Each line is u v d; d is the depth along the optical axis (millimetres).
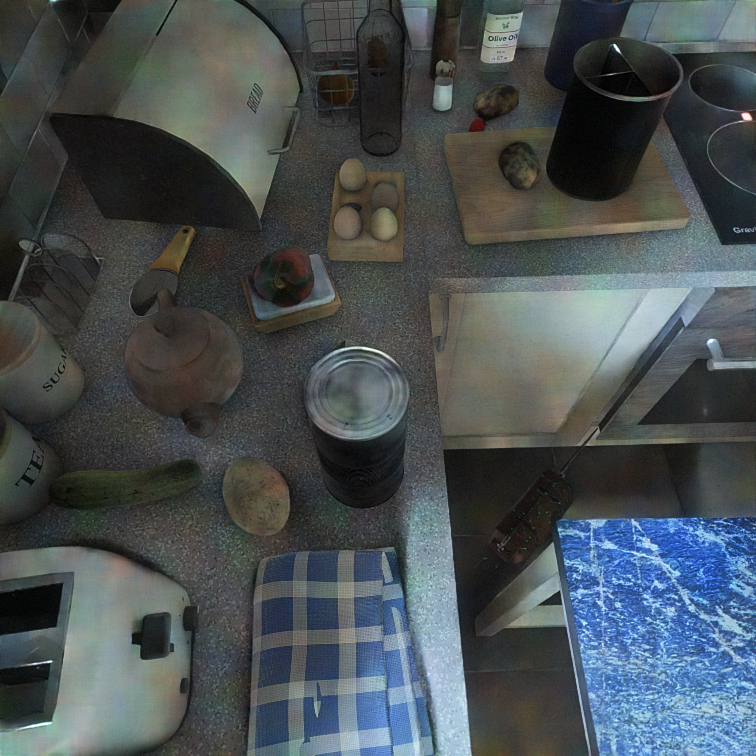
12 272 839
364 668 573
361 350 550
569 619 678
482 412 1360
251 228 899
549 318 1036
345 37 1146
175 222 907
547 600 1472
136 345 650
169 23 886
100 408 740
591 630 653
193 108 814
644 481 1639
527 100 1079
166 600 532
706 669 633
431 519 664
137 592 475
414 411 737
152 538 653
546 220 885
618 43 828
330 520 663
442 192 950
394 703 559
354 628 592
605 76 791
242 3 962
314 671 568
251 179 873
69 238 896
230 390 692
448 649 593
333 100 1034
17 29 871
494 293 956
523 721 1335
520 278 858
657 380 1147
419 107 1069
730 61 1131
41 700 467
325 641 585
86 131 774
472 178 935
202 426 607
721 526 715
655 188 921
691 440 1525
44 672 461
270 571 603
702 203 934
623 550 700
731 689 623
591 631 653
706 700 618
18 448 607
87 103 775
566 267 864
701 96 1073
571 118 827
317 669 570
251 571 634
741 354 1070
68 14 1021
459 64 1141
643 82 780
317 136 1026
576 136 834
